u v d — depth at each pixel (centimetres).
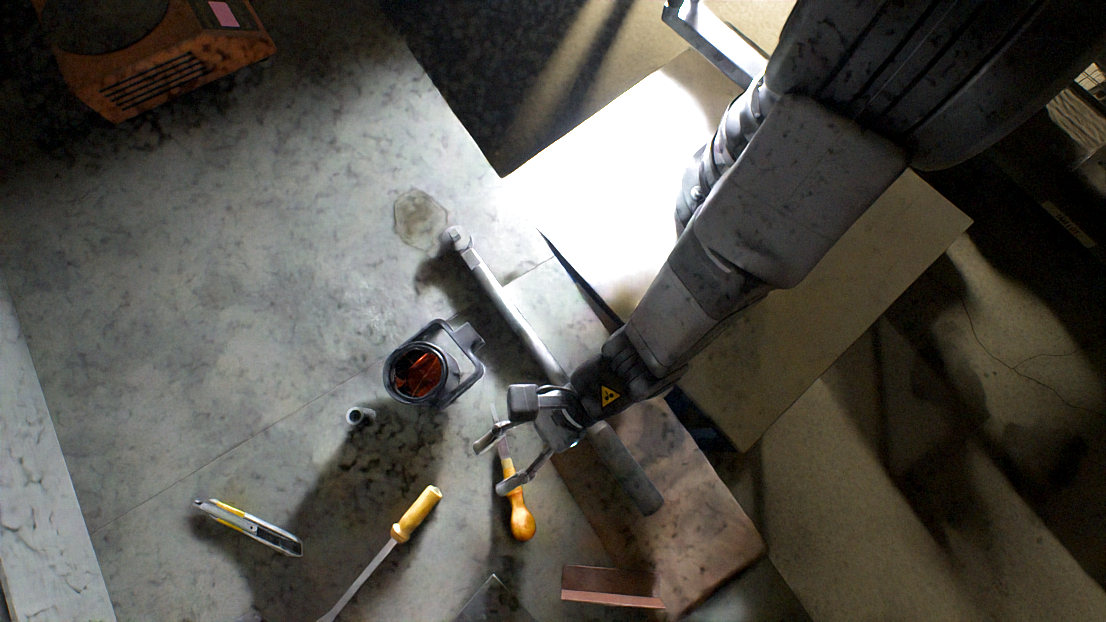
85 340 60.5
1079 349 151.3
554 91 179.5
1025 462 140.3
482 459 56.8
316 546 53.6
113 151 69.2
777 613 52.3
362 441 57.2
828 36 13.8
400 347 55.6
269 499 55.1
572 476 56.2
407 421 58.0
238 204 66.9
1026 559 132.2
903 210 73.8
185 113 71.5
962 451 141.0
